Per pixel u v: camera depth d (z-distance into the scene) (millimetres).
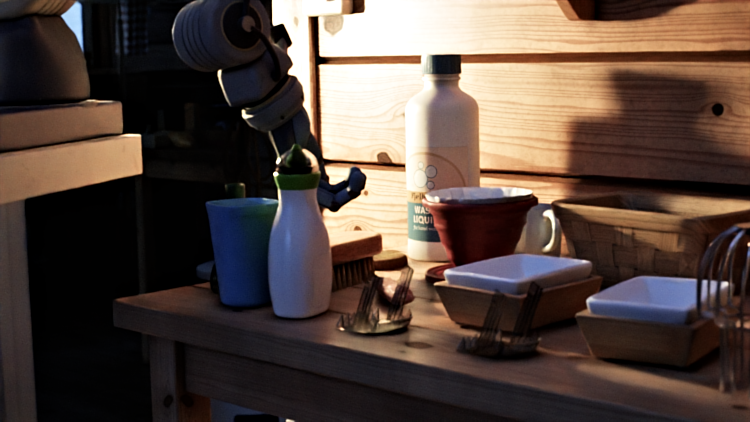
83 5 5623
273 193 3463
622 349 979
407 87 1657
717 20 1338
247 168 3591
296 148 1173
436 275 1347
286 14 1787
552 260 1172
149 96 5701
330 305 1235
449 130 1447
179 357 1268
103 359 4104
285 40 1309
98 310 4896
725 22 1332
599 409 883
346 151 1748
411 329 1121
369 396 1091
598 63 1448
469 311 1110
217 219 1220
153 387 1294
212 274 1307
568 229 1299
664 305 1056
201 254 5631
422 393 1000
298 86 1243
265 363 1183
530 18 1509
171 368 1269
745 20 1315
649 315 961
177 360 1267
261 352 1132
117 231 5207
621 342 977
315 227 1168
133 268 5512
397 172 1685
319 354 1079
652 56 1417
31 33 1352
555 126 1499
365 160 1724
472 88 1581
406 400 1061
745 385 913
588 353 1018
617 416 873
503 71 1545
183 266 5868
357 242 1330
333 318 1175
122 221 5222
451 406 1026
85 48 5644
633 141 1426
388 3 1666
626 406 868
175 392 1269
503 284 1077
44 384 3801
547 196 1518
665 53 1394
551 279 1101
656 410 854
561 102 1490
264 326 1147
